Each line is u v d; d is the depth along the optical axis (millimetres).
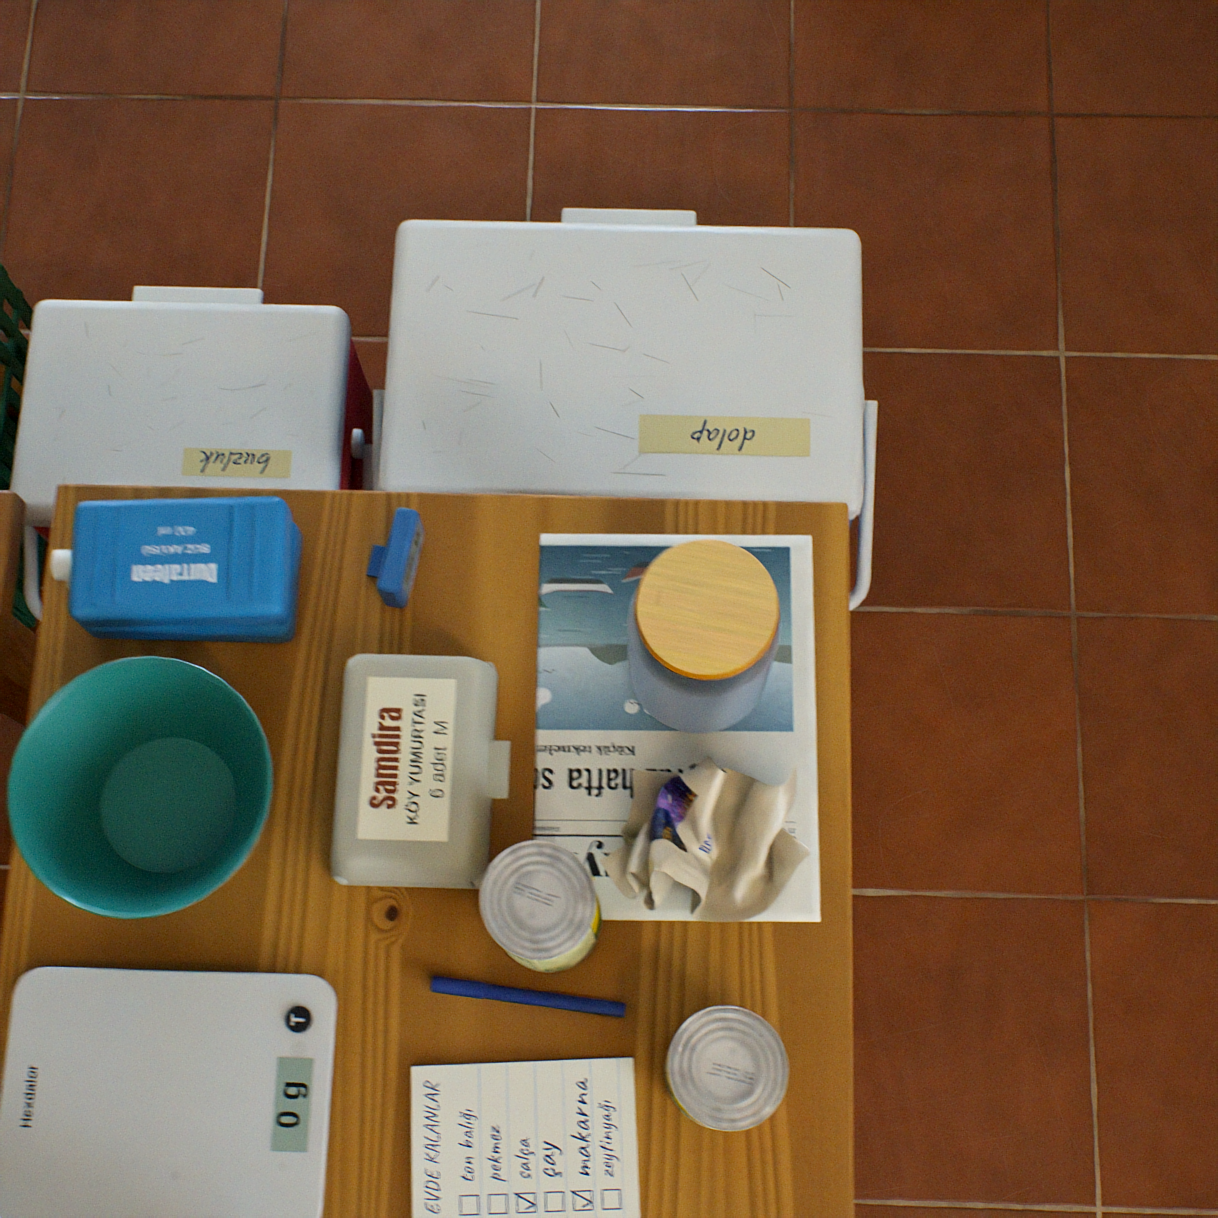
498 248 1788
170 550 1222
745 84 2254
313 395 1834
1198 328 2154
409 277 1781
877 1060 1924
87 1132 1165
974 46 2265
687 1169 1171
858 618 2060
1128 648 2046
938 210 2202
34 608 1941
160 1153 1161
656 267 1780
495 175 2224
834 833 1230
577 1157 1168
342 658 1269
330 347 1849
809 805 1235
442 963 1210
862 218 2201
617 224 1801
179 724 1238
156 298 1897
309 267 2193
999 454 2113
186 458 1817
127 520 1228
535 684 1262
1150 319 2158
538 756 1247
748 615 1109
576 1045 1193
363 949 1213
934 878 1977
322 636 1274
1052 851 1983
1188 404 2127
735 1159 1172
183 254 2201
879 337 2156
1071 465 2108
